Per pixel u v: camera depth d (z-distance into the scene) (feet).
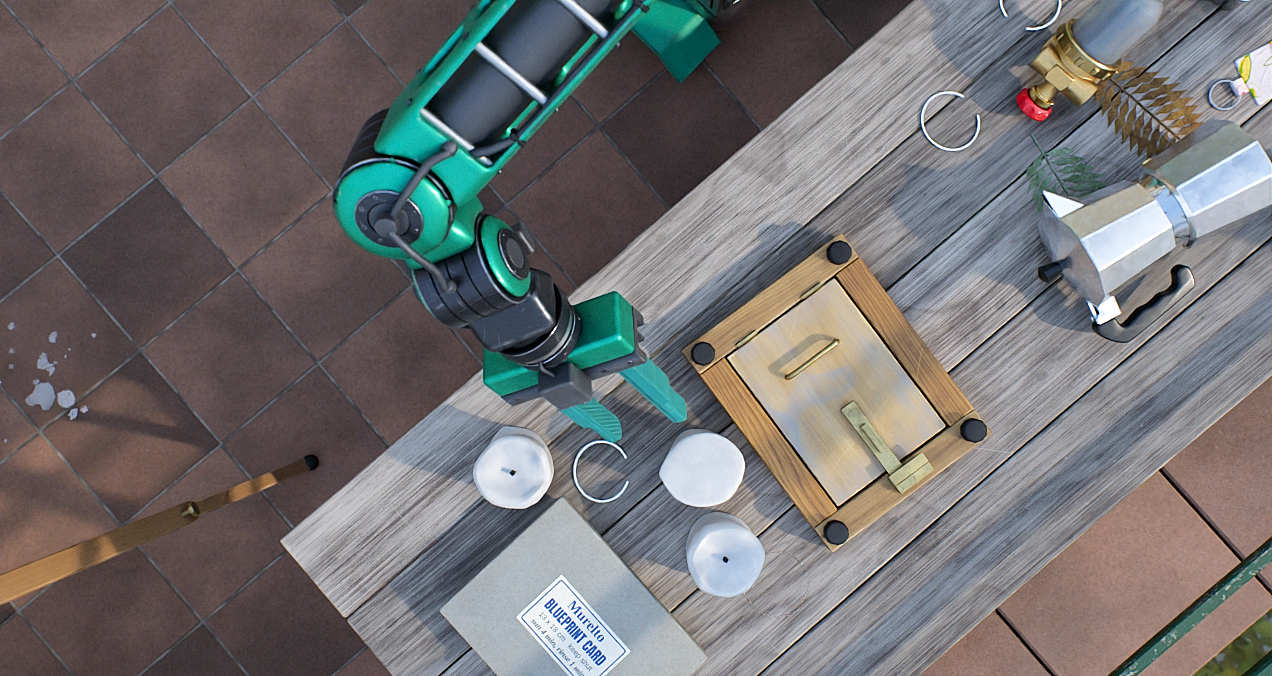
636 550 3.964
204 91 6.470
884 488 3.874
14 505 6.383
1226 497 4.596
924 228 4.006
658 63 6.479
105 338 6.418
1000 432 3.980
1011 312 3.996
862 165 4.015
